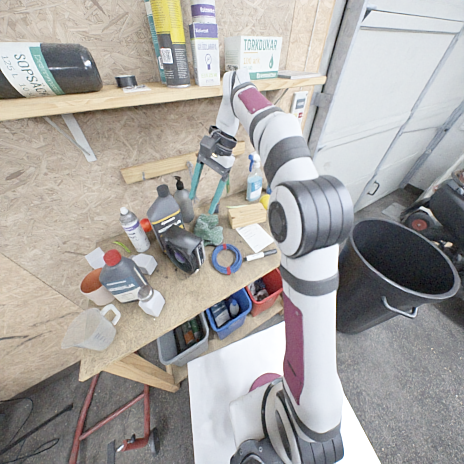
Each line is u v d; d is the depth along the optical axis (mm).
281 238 162
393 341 1222
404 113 1348
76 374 1111
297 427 217
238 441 311
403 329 1274
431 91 1376
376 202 2335
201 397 485
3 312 669
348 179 1548
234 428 323
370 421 960
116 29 413
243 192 924
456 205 1151
